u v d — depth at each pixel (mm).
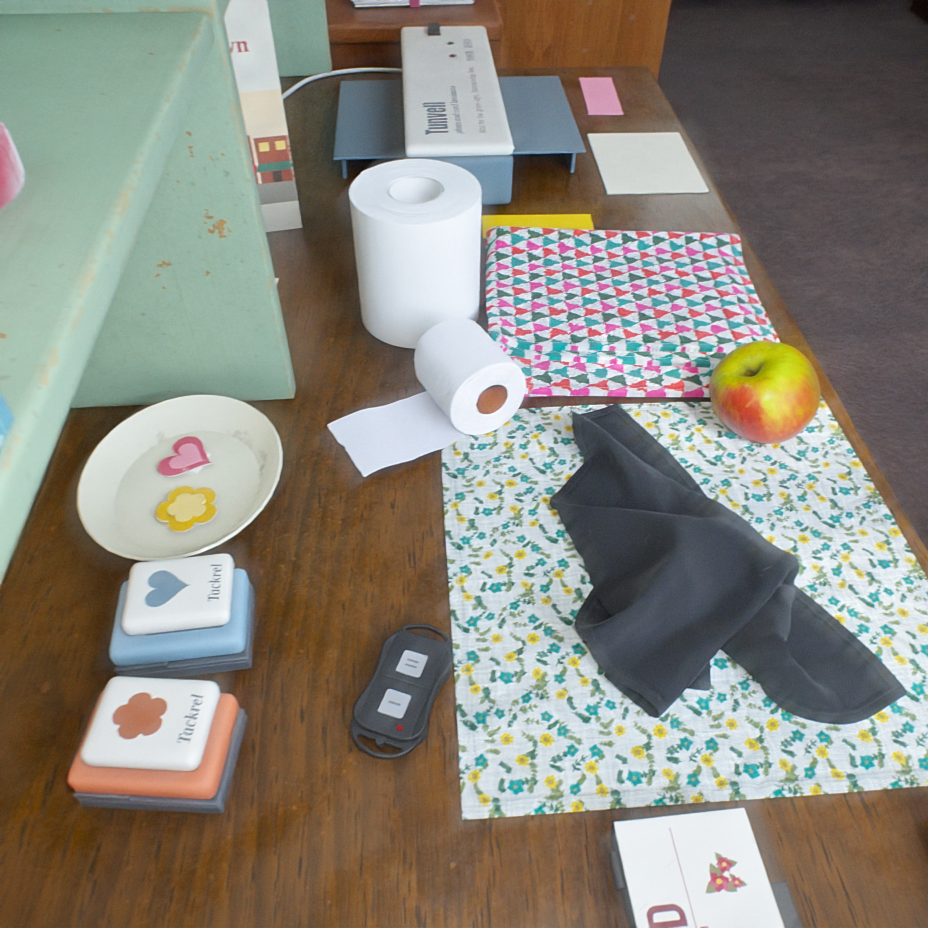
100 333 566
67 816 408
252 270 539
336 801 415
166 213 505
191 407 592
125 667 449
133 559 519
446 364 570
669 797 417
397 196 639
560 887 388
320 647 476
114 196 289
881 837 405
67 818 407
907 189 2427
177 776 391
